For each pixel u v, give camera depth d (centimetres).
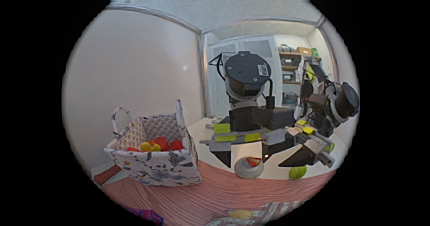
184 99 55.1
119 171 9.0
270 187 8.8
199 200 8.5
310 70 13.6
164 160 10.4
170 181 11.4
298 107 28.3
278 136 12.2
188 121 59.0
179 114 17.0
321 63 50.9
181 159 11.5
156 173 10.2
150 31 25.7
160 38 32.7
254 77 8.5
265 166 18.8
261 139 14.1
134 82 27.7
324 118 5.4
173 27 36.6
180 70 50.0
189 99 59.0
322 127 5.7
